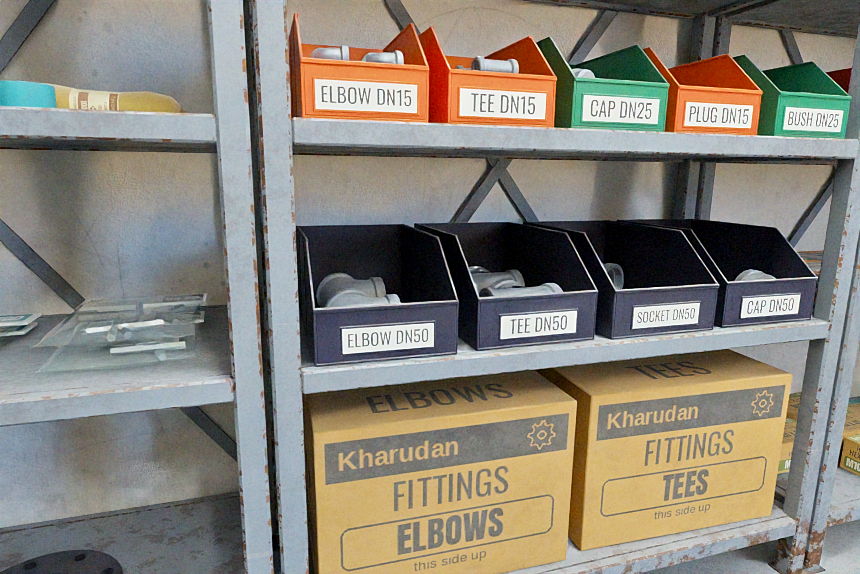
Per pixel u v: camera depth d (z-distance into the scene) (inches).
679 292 33.22
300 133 24.47
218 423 42.24
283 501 27.66
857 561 42.87
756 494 39.80
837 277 36.47
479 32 42.39
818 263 46.48
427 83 26.16
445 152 40.19
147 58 36.13
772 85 32.90
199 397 25.40
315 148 35.65
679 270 36.95
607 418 34.98
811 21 48.21
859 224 35.99
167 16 36.00
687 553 37.19
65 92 26.47
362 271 39.02
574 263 33.69
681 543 37.50
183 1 36.11
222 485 43.30
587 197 48.09
